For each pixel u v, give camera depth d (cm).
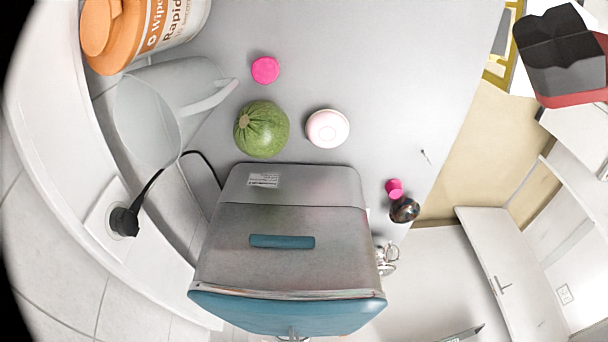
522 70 45.2
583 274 170.7
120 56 8.5
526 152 182.8
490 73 56.8
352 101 33.7
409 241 204.3
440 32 27.2
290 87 30.3
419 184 49.7
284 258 24.3
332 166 40.2
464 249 204.6
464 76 32.7
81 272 6.8
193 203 41.6
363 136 38.6
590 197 122.4
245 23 22.1
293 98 31.6
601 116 81.6
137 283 15.2
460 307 152.4
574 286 179.9
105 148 11.9
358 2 23.2
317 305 20.3
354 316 23.4
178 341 23.0
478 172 189.7
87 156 8.9
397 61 30.0
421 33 27.2
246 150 26.5
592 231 172.5
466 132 154.9
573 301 172.1
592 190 120.7
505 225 217.7
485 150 171.3
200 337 31.8
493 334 129.8
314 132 33.1
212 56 23.8
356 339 124.6
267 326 26.5
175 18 12.7
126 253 14.0
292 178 35.6
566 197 227.3
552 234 245.6
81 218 7.6
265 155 28.3
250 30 23.0
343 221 30.7
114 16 5.2
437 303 154.9
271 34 24.2
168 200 31.1
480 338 127.9
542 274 170.8
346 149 39.9
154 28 10.3
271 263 23.3
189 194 39.8
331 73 29.9
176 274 25.8
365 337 126.7
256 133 25.4
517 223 301.6
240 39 23.5
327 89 31.6
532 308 130.1
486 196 221.1
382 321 138.6
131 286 15.2
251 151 26.7
